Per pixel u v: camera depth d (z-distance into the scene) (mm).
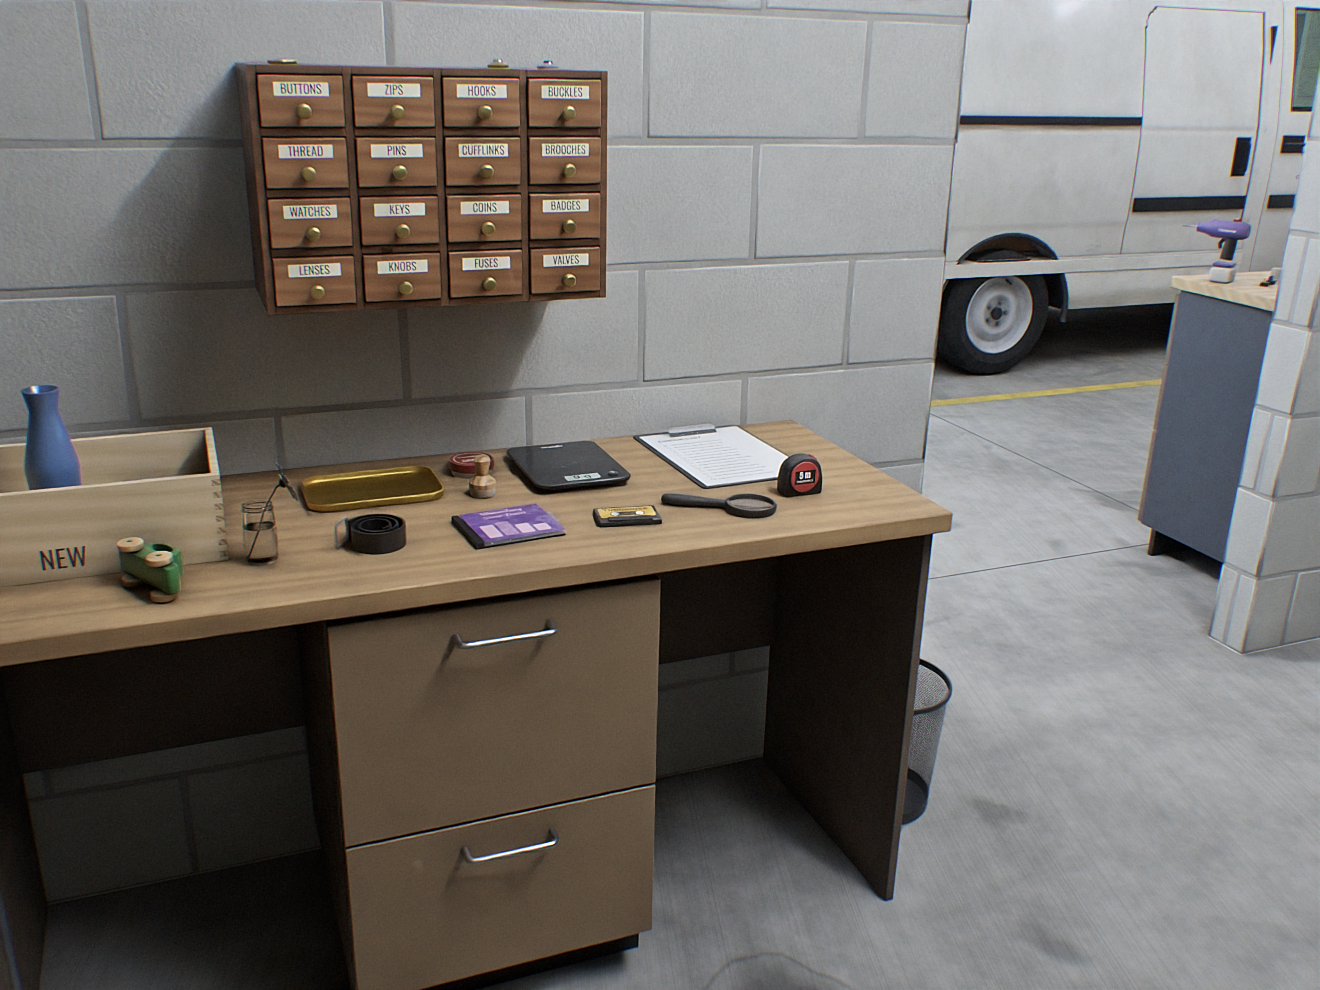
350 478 2032
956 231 5738
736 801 2543
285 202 1712
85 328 1895
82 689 2047
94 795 2150
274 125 1673
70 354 1899
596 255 1914
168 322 1938
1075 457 4864
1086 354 6643
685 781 2610
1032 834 2456
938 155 2376
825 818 2439
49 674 2017
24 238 1821
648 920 2014
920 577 2019
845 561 2249
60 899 2192
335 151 1715
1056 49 5665
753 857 2365
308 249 1751
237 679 2147
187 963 2052
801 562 2416
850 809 2336
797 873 2321
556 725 1816
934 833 2452
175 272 1918
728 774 2639
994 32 5524
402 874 1799
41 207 1816
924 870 2338
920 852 2391
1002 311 6058
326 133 1708
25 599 1567
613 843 1932
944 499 4354
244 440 2045
